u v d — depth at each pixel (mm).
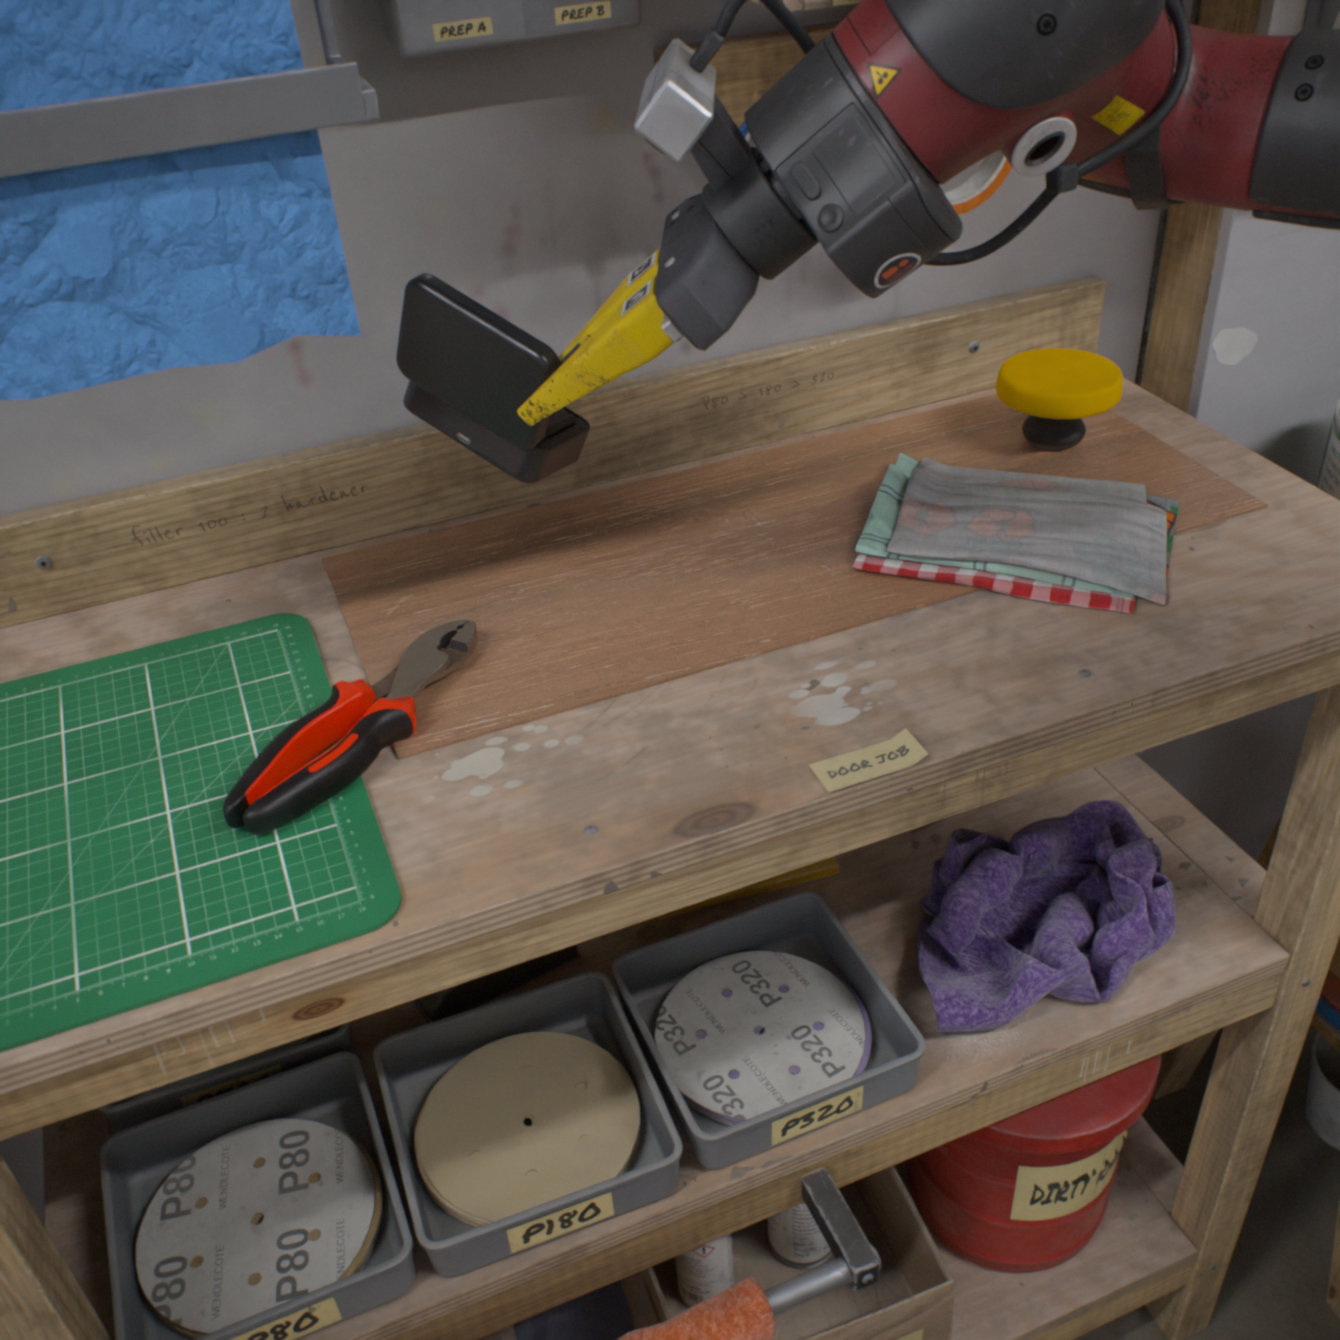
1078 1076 988
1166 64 621
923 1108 925
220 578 909
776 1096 916
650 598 853
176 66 583
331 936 631
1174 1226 1269
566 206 887
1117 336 1126
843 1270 863
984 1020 944
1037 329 1065
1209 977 996
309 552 927
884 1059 950
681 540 909
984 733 730
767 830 692
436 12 751
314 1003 657
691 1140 889
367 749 719
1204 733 1339
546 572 886
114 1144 884
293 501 902
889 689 767
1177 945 1022
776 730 742
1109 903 1010
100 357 625
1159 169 652
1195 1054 1522
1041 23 537
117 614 879
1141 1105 1109
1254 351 1086
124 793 724
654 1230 881
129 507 862
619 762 728
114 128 572
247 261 630
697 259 598
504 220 876
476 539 926
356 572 899
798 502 942
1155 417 1023
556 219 889
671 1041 958
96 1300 840
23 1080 593
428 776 727
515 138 851
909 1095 928
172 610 879
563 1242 854
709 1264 1175
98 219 597
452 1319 846
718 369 974
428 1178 879
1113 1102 1104
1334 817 928
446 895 654
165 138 582
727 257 609
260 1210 867
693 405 982
